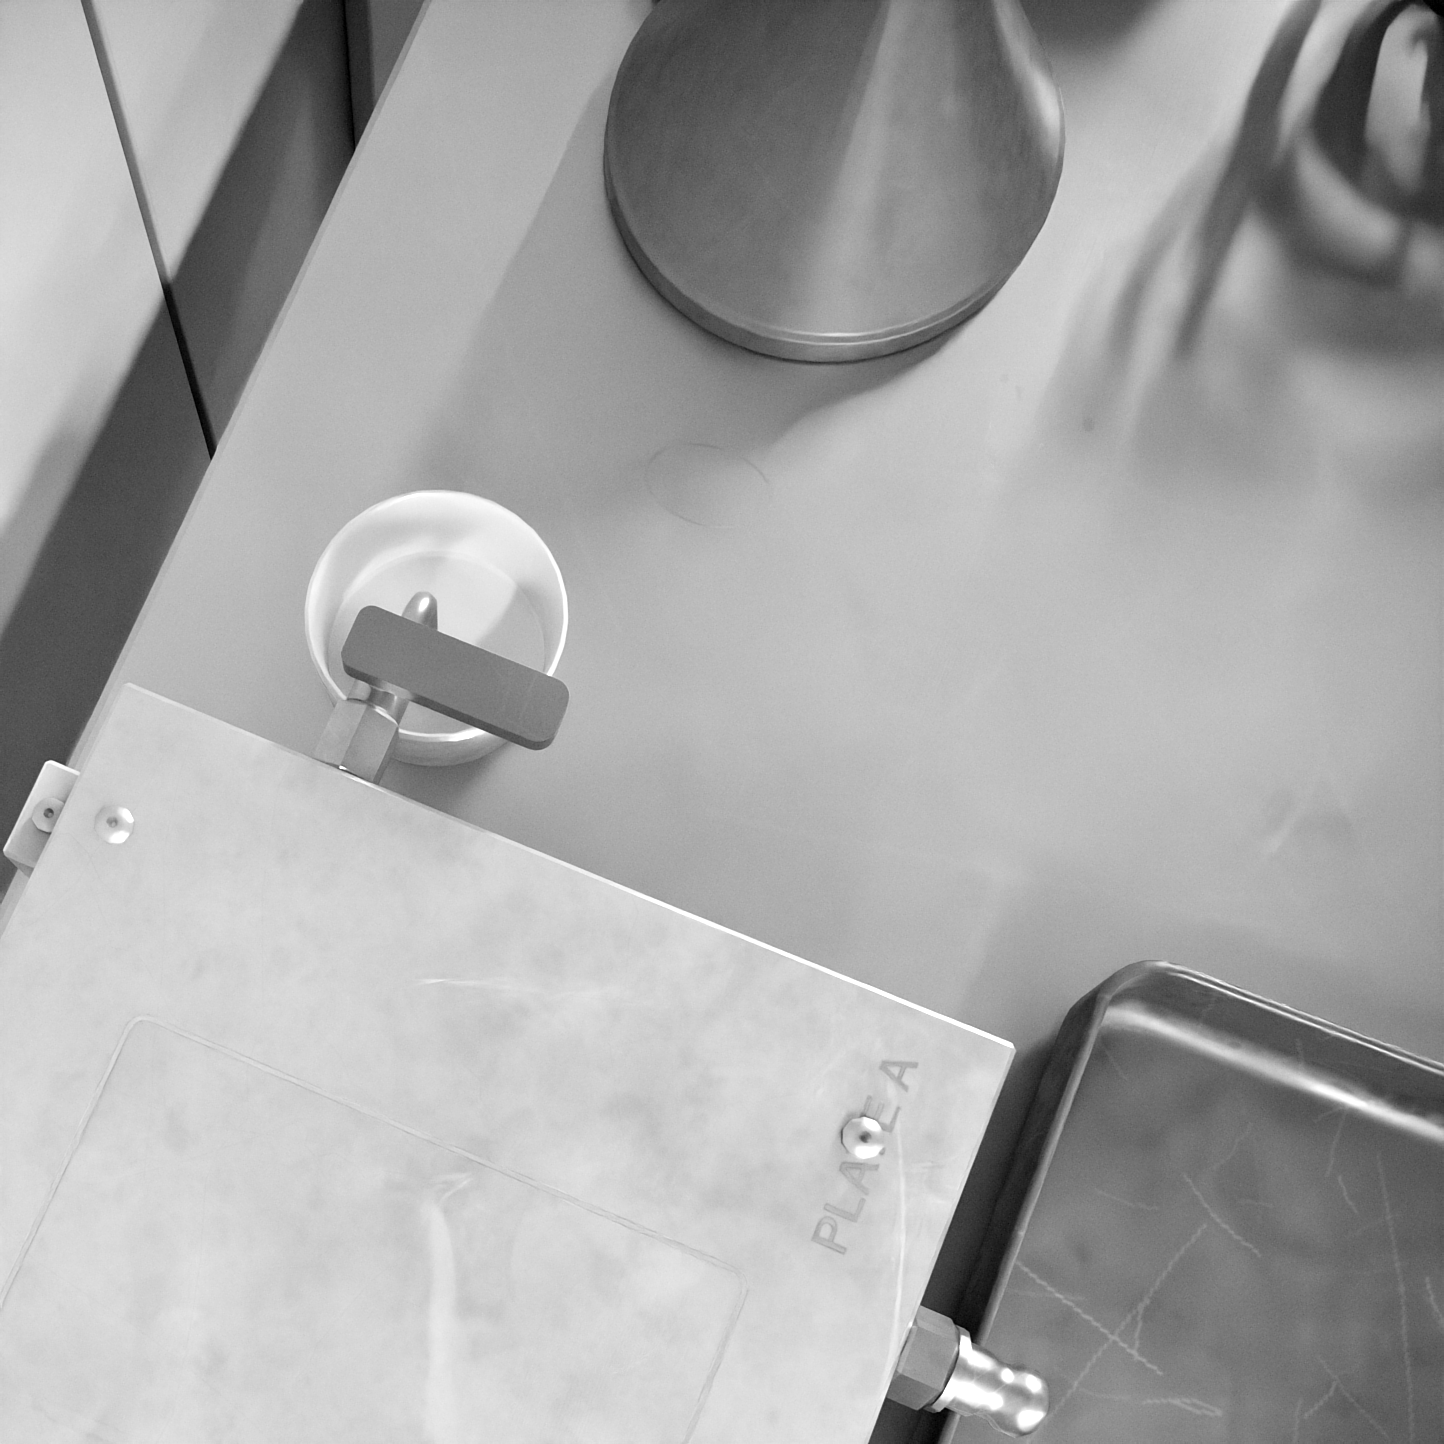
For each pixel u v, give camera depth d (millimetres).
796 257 354
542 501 369
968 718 358
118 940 299
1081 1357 331
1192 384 369
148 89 416
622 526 367
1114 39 383
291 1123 293
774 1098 291
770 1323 285
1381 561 361
